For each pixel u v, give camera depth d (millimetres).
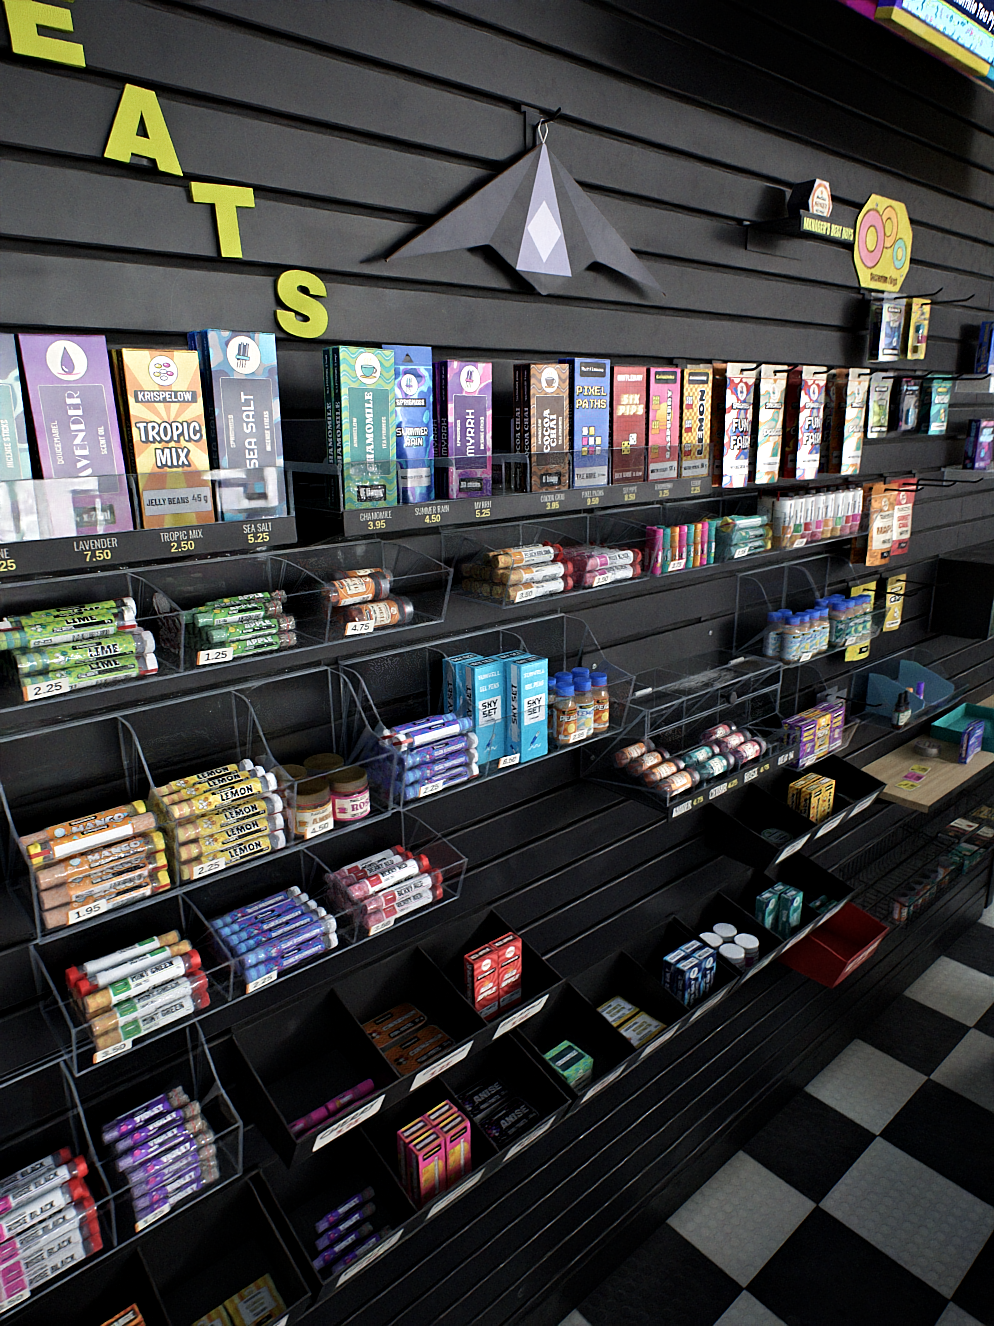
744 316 1532
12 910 889
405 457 930
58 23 760
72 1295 1018
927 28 1150
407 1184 1223
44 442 677
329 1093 1133
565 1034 1560
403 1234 1164
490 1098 1390
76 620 773
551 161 1133
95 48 788
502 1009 1281
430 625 1179
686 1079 1921
